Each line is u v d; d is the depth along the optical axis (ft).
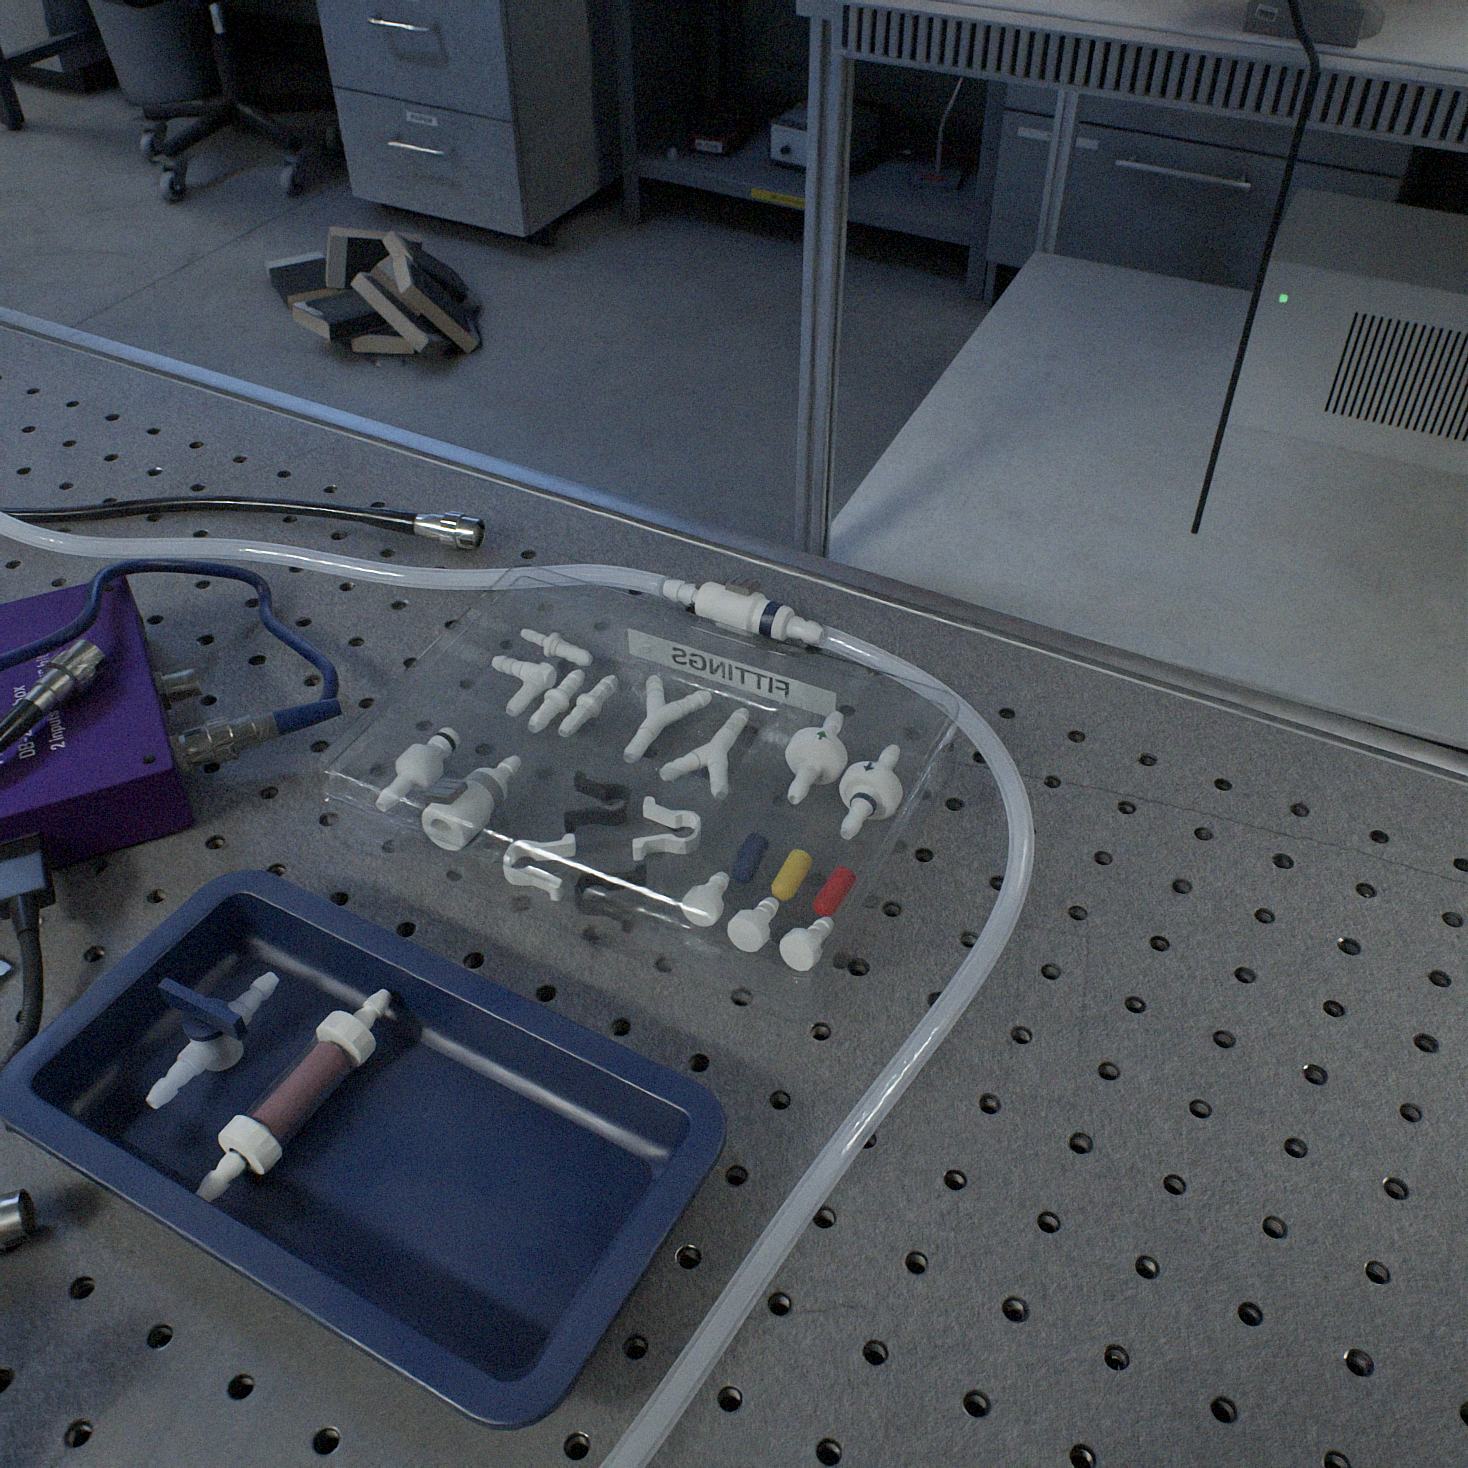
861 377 8.139
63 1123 1.146
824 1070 1.268
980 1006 1.319
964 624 1.813
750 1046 1.287
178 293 8.912
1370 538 5.679
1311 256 5.829
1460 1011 1.316
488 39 8.356
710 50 10.284
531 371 8.187
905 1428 1.042
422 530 1.840
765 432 7.697
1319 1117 1.234
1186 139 7.592
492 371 8.187
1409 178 7.733
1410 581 5.469
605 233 9.574
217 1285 1.122
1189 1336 1.093
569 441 7.627
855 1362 1.078
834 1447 1.043
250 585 1.794
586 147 9.402
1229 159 7.515
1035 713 1.618
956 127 9.773
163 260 9.261
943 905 1.409
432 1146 1.201
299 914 1.307
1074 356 6.779
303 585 1.794
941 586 5.443
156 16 10.817
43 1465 1.023
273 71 11.942
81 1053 1.221
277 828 1.485
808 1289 1.120
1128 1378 1.069
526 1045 1.225
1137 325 7.011
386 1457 1.027
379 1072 1.255
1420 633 5.234
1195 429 6.290
